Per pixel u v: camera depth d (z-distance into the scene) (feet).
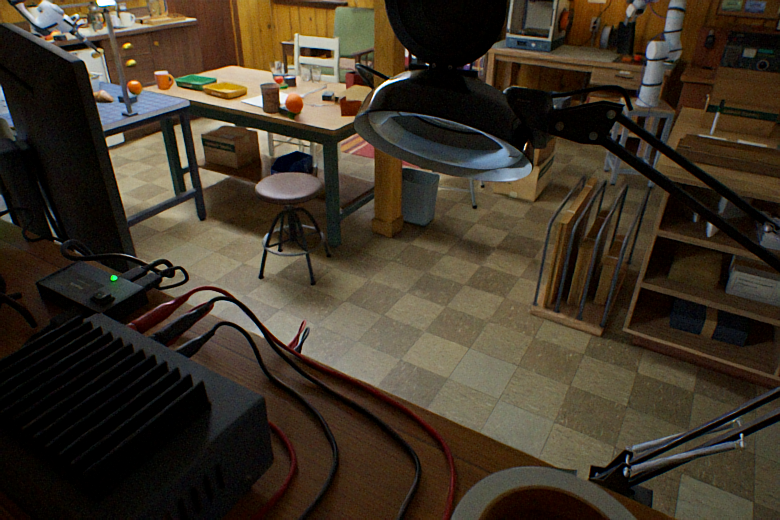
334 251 10.378
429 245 10.634
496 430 6.730
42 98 2.065
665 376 7.591
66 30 10.035
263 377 1.324
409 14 1.980
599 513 0.958
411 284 9.462
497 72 17.429
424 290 9.312
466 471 1.103
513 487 1.002
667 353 7.938
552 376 7.563
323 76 13.449
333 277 9.610
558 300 8.516
